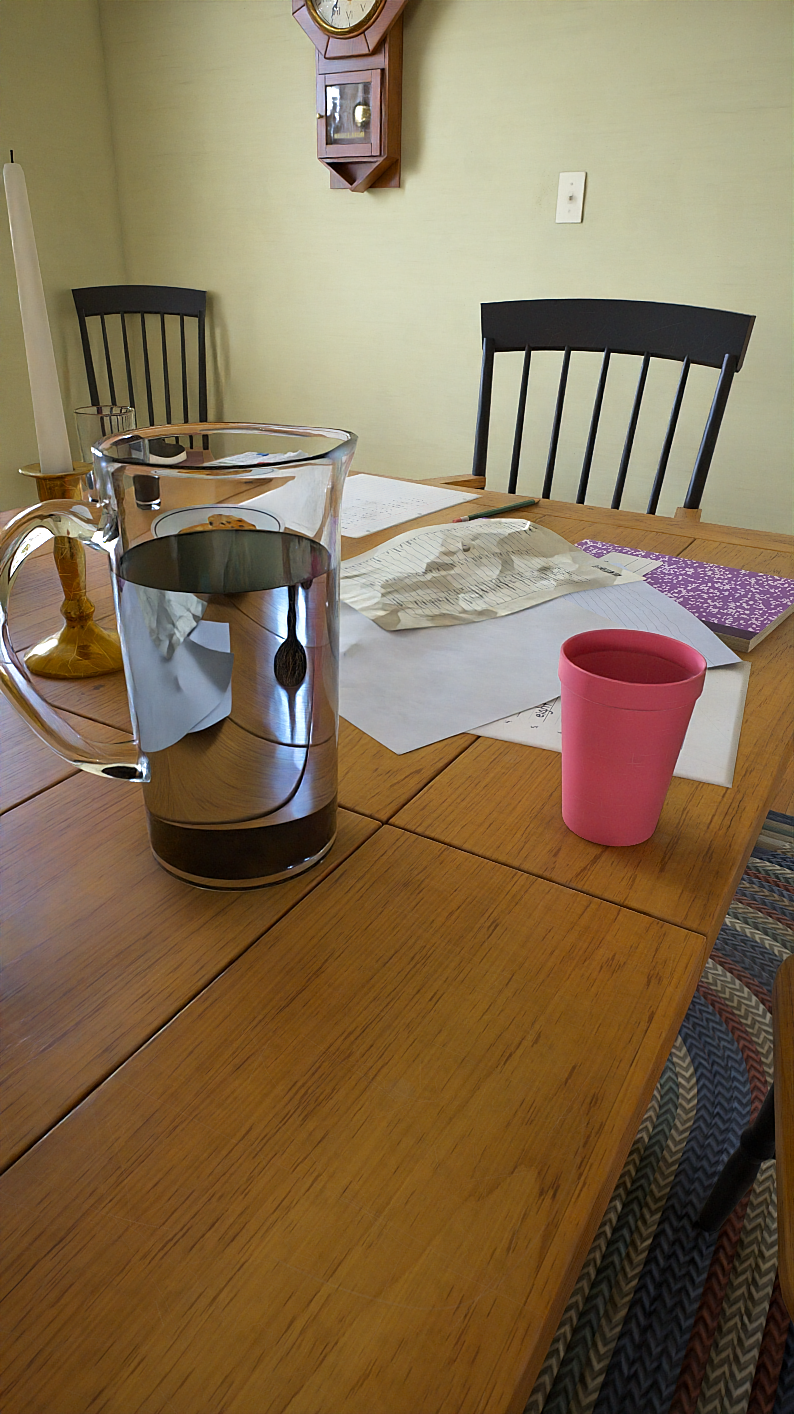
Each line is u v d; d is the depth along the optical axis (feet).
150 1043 1.218
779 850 5.918
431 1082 1.169
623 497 8.259
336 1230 0.989
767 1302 3.337
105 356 9.610
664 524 3.701
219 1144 1.082
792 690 2.272
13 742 1.958
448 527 3.231
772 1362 3.151
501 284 8.101
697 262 7.237
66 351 9.785
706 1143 3.937
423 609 2.686
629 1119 1.127
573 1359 3.146
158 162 9.449
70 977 1.326
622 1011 1.286
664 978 1.347
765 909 5.366
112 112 9.507
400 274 8.551
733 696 2.232
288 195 8.835
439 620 2.627
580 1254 1.019
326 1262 0.957
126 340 9.621
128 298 9.506
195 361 10.176
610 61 7.024
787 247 6.888
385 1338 0.891
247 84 8.622
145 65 9.102
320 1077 1.173
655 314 4.837
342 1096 1.147
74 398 10.022
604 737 1.532
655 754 1.540
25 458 9.669
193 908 1.471
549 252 7.788
